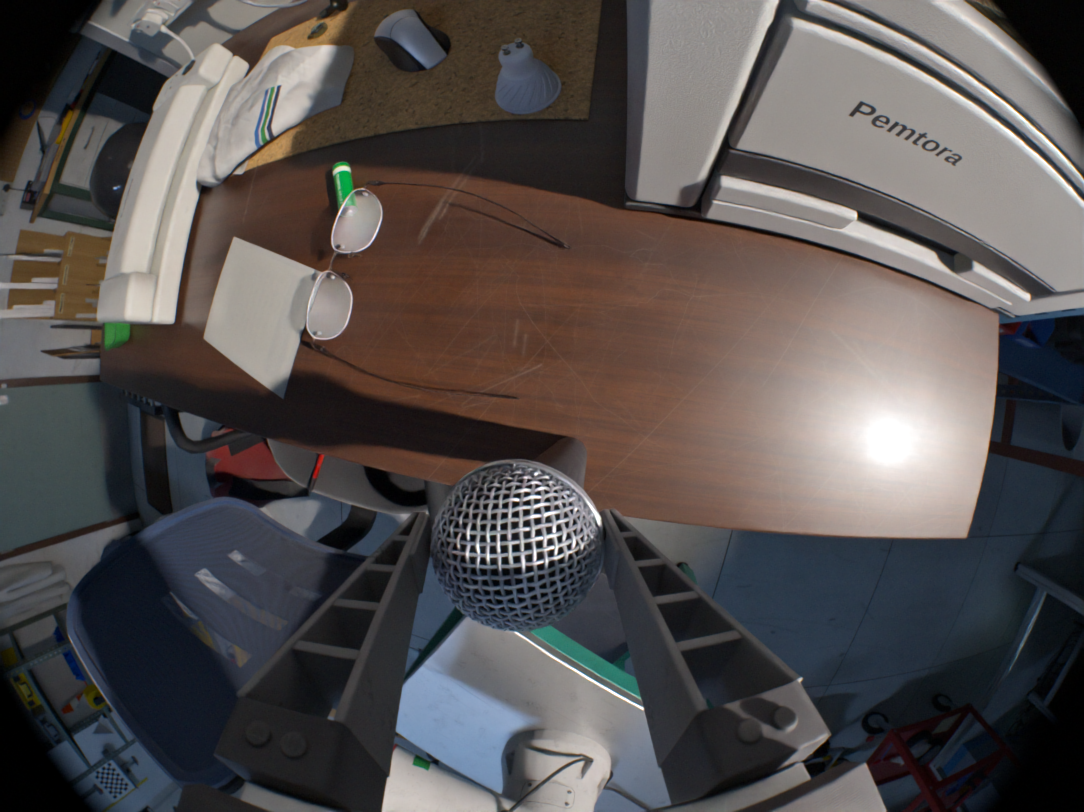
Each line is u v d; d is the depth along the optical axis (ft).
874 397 0.657
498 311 0.797
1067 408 1.525
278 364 0.917
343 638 0.220
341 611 0.215
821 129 0.316
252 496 2.791
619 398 0.765
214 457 2.531
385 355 0.853
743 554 3.068
